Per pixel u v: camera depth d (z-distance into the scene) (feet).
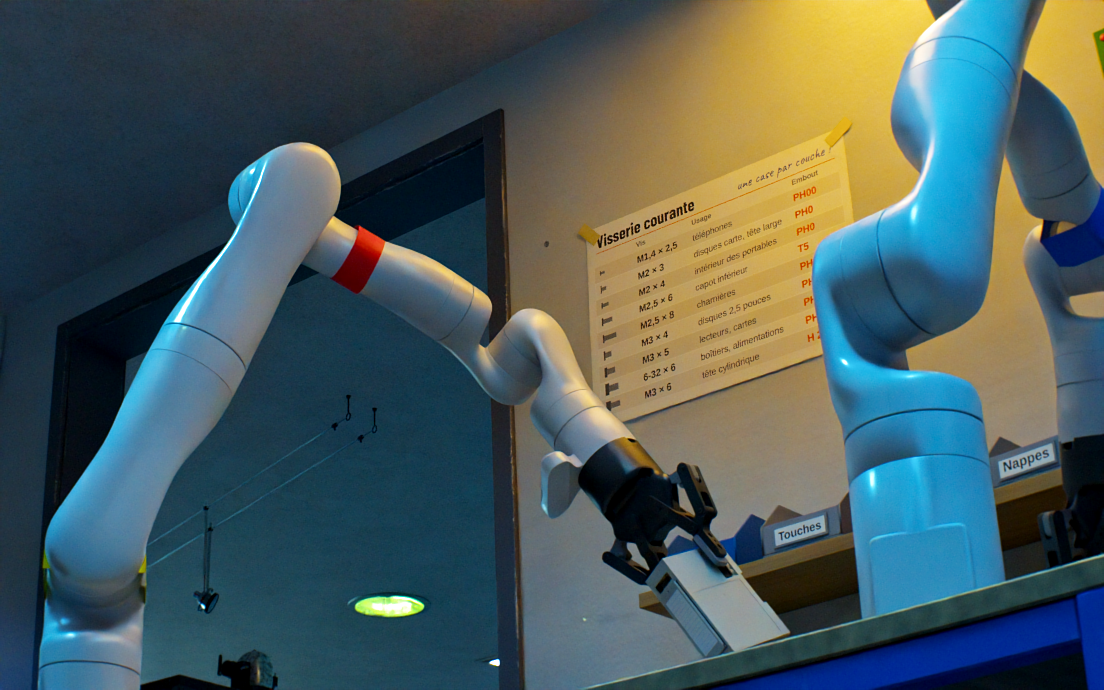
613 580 7.810
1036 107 5.221
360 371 12.675
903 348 4.063
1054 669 3.306
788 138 8.021
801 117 8.013
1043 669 3.301
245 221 5.999
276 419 13.367
